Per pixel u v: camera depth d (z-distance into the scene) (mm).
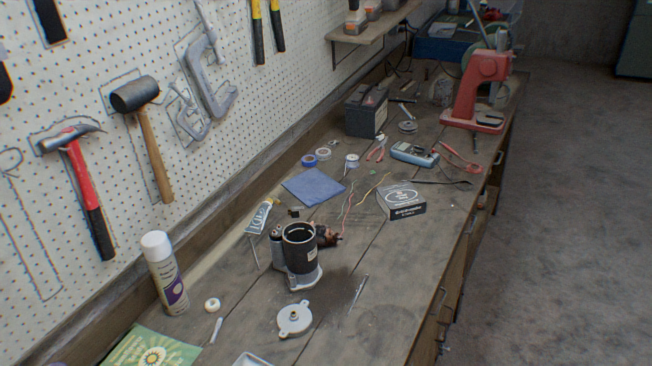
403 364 1095
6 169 877
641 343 2123
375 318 1205
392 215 1501
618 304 2305
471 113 1965
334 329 1184
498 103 2156
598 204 2937
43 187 950
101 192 1077
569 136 3623
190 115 1284
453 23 2864
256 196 1632
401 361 1100
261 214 1545
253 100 1520
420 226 1488
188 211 1361
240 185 1610
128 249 1190
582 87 4317
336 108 2045
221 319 1220
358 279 1318
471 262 2309
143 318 1246
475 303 2356
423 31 2863
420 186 1664
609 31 4557
